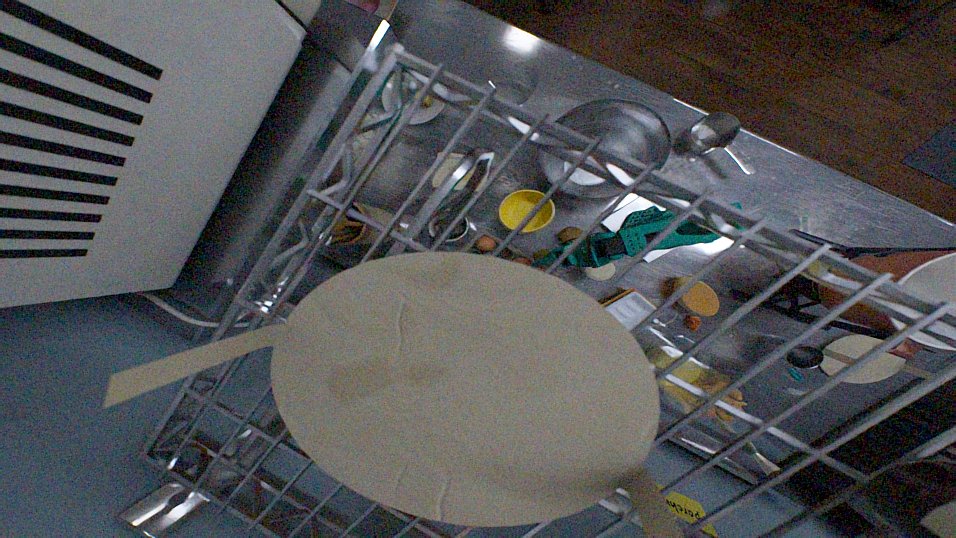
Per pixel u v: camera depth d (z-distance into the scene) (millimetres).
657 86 1329
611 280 123
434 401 147
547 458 142
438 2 617
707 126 577
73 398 218
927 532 100
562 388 134
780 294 613
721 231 134
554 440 139
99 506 175
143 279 251
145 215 216
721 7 1238
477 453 148
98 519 170
